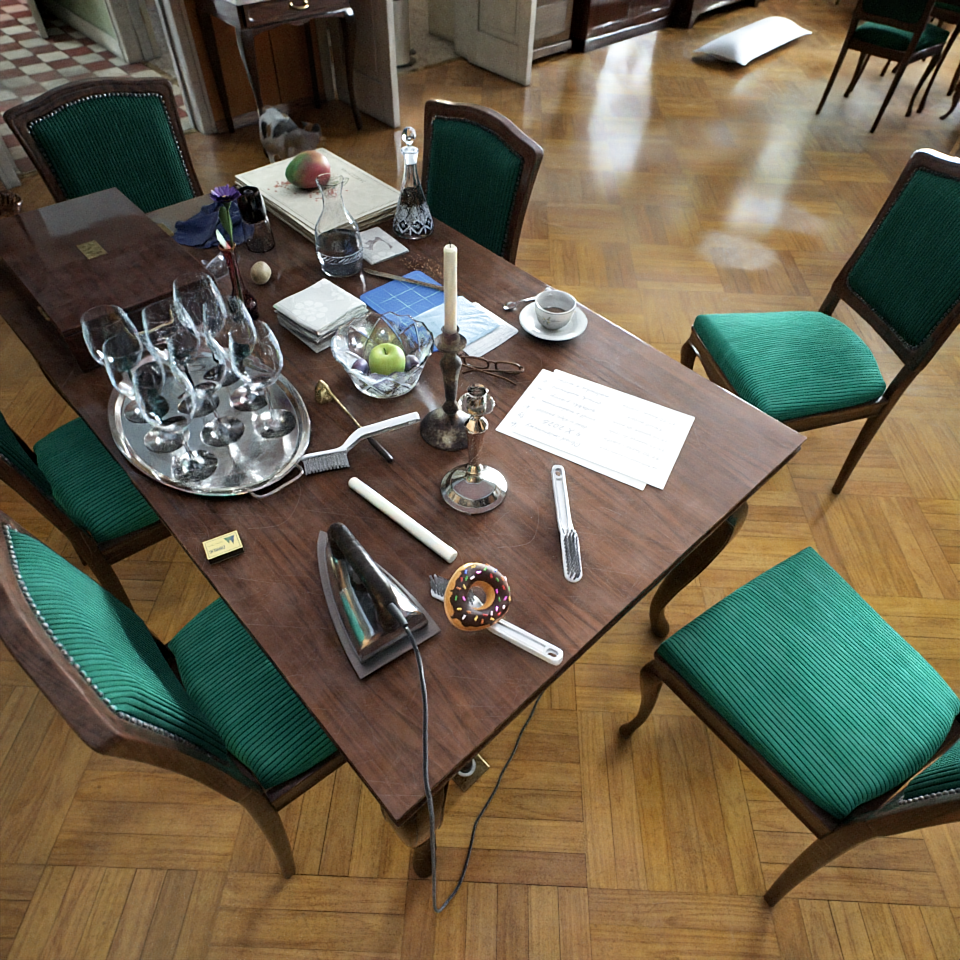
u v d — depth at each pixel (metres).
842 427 2.438
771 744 1.204
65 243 1.468
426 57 4.879
